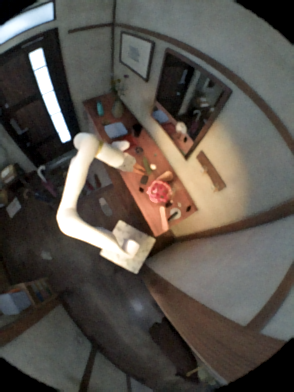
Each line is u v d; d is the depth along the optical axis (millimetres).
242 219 697
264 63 223
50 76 1018
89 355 927
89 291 1567
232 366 58
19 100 1018
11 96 908
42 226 1780
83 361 746
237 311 208
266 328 96
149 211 1084
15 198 1848
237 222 743
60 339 828
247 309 190
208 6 169
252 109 403
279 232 369
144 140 1288
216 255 646
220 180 762
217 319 216
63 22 487
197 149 850
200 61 469
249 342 90
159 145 1248
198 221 1193
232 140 583
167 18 378
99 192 2015
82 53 907
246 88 363
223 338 144
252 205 611
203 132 714
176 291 498
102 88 1436
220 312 246
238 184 661
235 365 57
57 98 1317
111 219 1911
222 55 354
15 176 1529
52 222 1817
